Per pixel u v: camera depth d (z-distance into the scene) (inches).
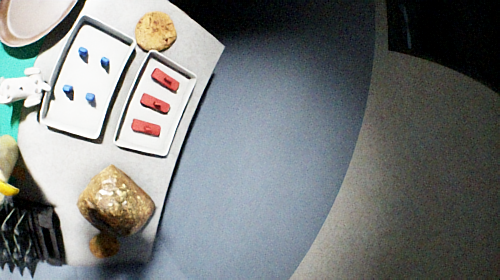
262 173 14.04
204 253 15.55
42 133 5.69
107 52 8.13
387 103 9.21
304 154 12.31
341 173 10.37
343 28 12.23
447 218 4.69
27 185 4.62
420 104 7.54
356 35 11.36
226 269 13.51
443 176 5.69
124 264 12.90
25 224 3.43
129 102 10.79
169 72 12.55
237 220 14.29
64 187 7.64
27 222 3.77
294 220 11.44
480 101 3.53
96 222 8.12
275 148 13.89
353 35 11.54
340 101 11.47
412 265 5.30
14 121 3.32
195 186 18.64
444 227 4.65
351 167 10.04
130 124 11.36
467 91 4.53
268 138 14.52
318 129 12.09
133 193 10.90
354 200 9.37
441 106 6.35
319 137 11.92
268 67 16.48
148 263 15.52
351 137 10.48
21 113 3.83
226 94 19.23
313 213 10.78
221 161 17.11
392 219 7.43
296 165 12.48
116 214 9.07
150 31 9.50
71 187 8.18
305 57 14.13
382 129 9.20
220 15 27.20
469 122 4.48
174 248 18.71
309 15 14.90
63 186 7.56
